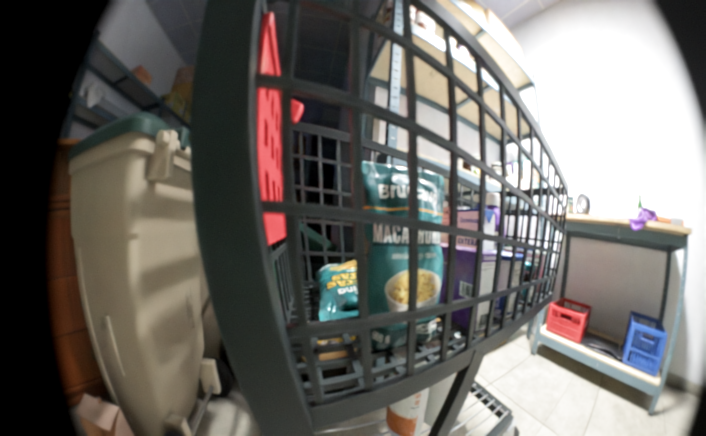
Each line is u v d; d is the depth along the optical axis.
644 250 0.564
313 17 1.782
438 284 0.284
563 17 0.833
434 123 1.387
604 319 0.900
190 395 0.440
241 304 0.110
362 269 0.166
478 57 0.199
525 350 1.213
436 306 0.215
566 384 0.764
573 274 1.234
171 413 0.279
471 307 0.253
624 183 0.714
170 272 0.354
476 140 1.576
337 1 1.594
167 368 0.295
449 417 0.264
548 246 0.391
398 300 0.259
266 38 0.156
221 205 0.097
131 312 0.195
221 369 0.611
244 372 0.114
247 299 0.111
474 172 0.979
